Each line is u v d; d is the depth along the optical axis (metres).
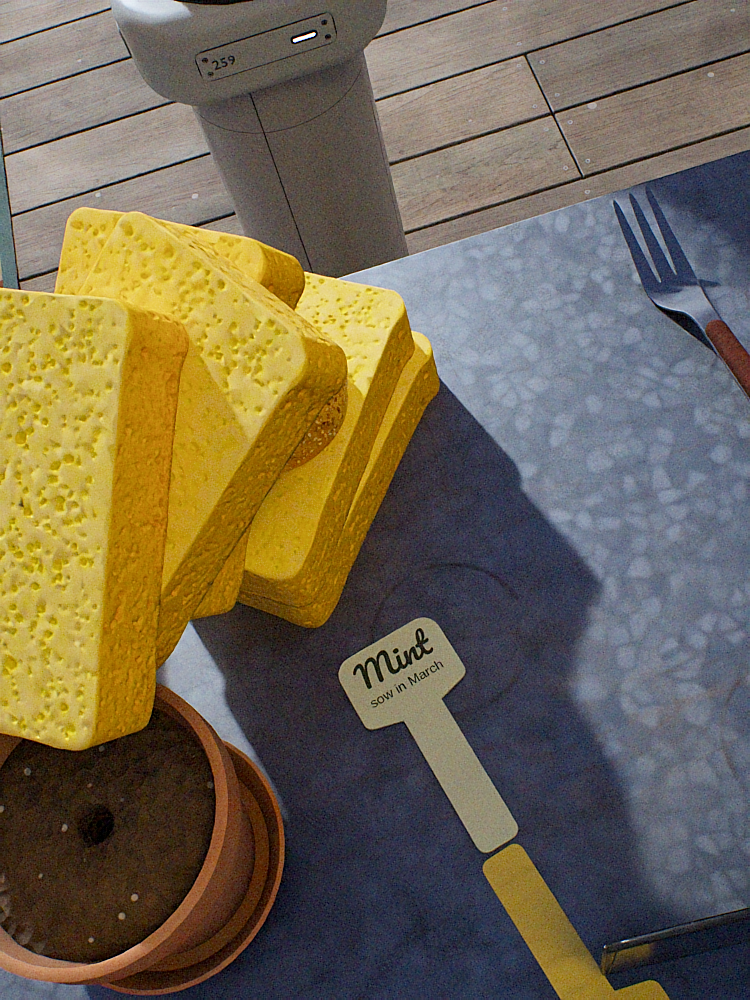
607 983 0.399
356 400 0.458
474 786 0.436
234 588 0.420
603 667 0.452
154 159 1.868
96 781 0.381
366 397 0.459
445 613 0.474
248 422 0.353
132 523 0.347
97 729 0.341
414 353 0.501
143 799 0.376
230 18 0.851
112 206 1.833
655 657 0.450
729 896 0.406
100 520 0.338
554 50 1.831
